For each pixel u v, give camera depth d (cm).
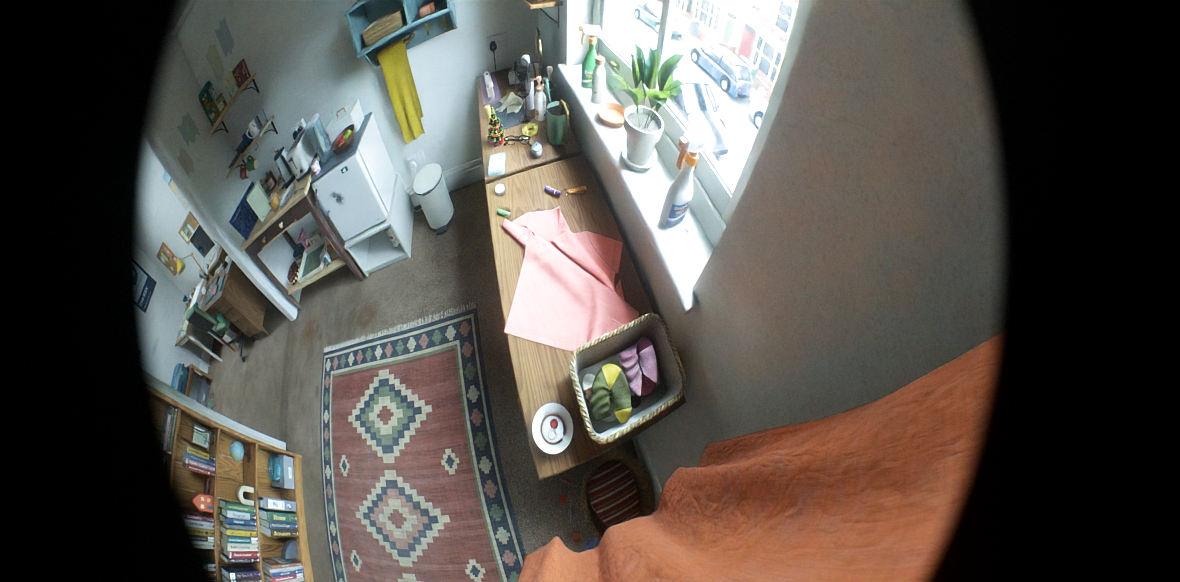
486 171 105.6
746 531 13.7
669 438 81.0
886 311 11.7
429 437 114.8
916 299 7.3
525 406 62.4
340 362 125.4
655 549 19.6
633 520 35.0
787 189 27.2
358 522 75.8
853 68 11.8
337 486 82.3
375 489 90.9
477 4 123.2
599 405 57.4
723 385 48.9
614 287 79.6
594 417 57.2
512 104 130.3
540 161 108.4
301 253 139.3
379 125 140.6
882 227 12.1
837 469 7.9
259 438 53.0
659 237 64.9
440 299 158.4
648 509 92.8
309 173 98.9
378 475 95.9
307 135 93.6
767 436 22.9
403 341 141.1
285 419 88.3
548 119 107.2
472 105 168.6
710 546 16.1
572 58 111.1
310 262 139.5
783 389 30.8
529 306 76.0
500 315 155.5
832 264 20.6
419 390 127.5
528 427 59.7
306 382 110.3
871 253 14.0
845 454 7.8
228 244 54.9
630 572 17.9
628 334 64.8
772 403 33.4
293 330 127.6
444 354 140.3
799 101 21.4
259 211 75.4
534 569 23.6
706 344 54.5
